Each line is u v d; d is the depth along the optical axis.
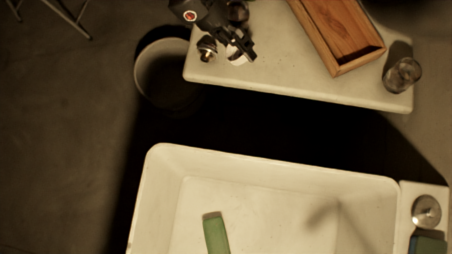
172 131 1.571
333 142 1.532
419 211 0.595
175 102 1.317
